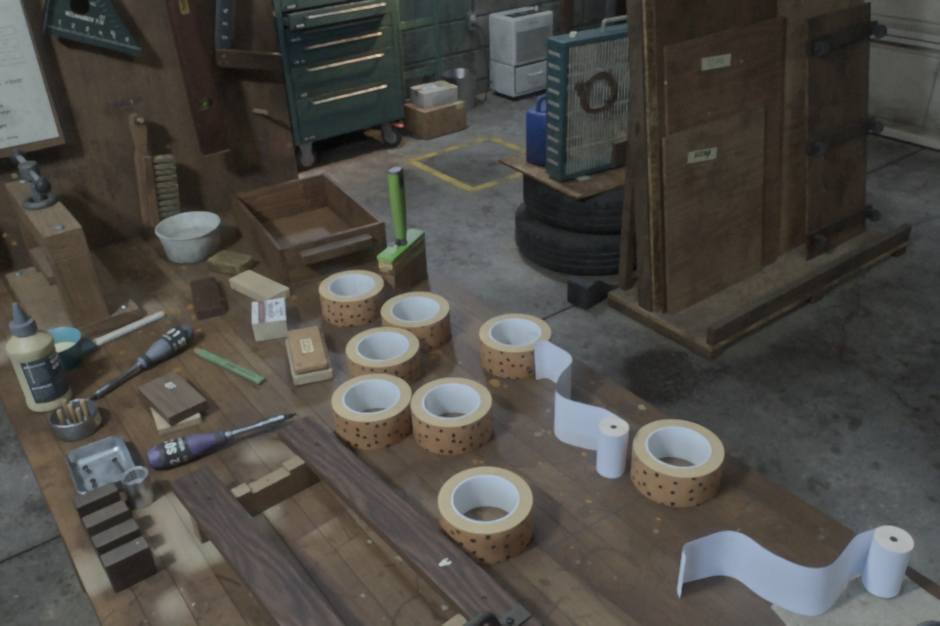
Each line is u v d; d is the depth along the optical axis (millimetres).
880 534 878
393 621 898
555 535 994
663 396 2660
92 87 1596
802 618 878
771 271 3214
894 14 4320
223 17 1653
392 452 1135
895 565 865
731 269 3098
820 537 974
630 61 2661
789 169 3194
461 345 1356
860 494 2253
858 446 2419
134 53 1578
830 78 3080
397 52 4486
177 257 1637
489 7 5350
